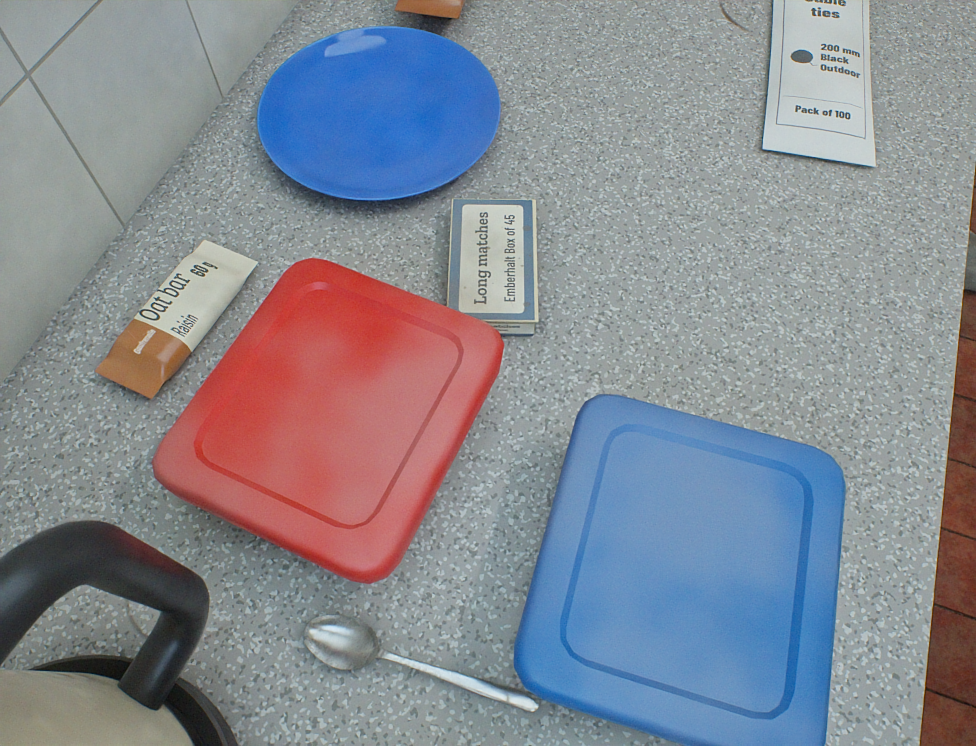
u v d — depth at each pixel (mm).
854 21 686
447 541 469
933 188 610
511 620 447
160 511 477
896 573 462
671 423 438
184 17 576
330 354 463
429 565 462
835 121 627
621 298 557
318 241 580
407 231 585
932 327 547
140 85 554
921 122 645
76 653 436
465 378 451
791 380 525
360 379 455
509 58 679
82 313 547
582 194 604
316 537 405
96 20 498
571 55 682
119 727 328
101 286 558
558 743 416
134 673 369
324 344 466
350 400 448
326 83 651
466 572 460
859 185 611
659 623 388
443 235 583
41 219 507
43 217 508
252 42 667
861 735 419
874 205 601
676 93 660
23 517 474
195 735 395
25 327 523
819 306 555
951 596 1359
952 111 651
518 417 510
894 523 477
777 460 428
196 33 594
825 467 426
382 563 402
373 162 610
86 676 367
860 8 697
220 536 470
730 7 715
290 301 478
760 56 683
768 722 363
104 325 542
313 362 460
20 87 460
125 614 447
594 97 656
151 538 469
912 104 655
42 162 493
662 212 596
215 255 558
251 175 611
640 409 443
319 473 426
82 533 273
